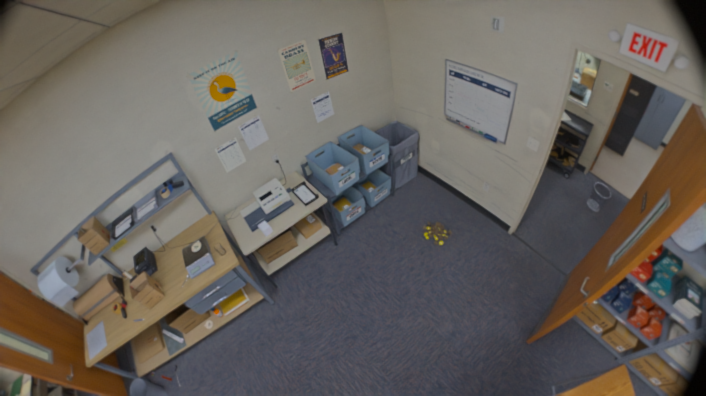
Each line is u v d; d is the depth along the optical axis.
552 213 2.705
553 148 3.162
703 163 0.423
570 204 2.715
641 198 0.991
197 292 1.884
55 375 1.100
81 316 1.640
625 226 1.093
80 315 1.646
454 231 2.866
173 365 2.241
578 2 0.904
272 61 2.033
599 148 2.681
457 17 1.762
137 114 1.564
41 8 0.292
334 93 2.606
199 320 2.345
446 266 2.606
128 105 1.479
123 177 1.718
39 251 1.349
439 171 3.234
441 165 3.139
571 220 2.563
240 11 1.611
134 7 0.955
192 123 1.909
